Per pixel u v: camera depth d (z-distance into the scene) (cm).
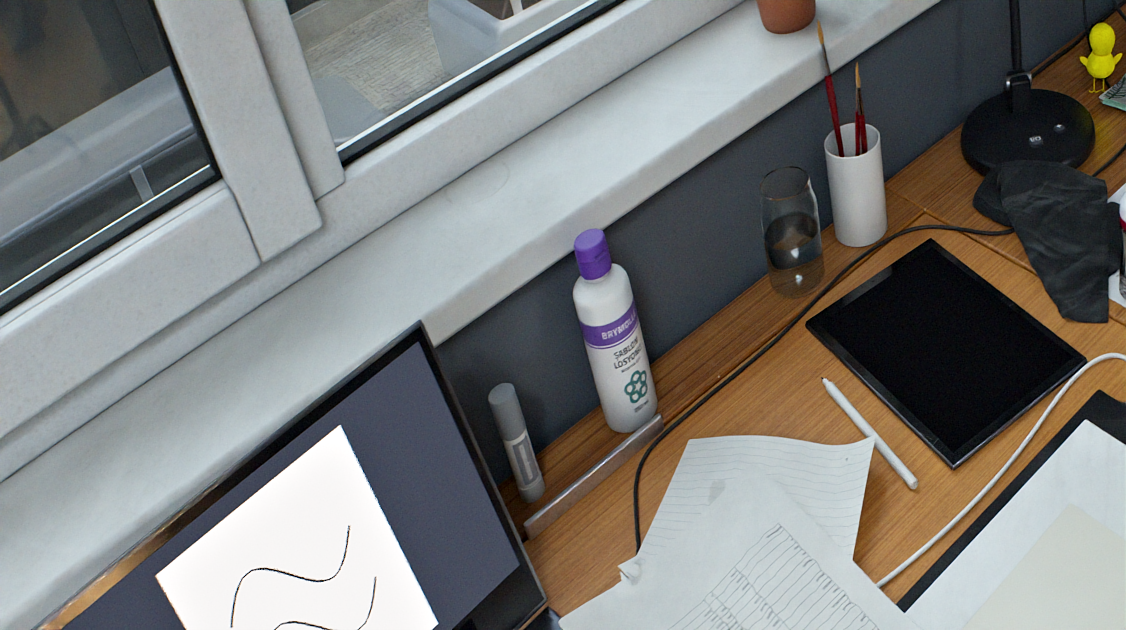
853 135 122.4
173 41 83.9
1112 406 100.0
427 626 83.9
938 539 92.9
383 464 80.6
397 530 81.7
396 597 82.0
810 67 116.3
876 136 120.4
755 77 114.1
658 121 110.5
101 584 67.7
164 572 70.4
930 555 92.1
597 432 107.5
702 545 95.2
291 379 89.3
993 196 125.7
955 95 139.1
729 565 92.8
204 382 90.7
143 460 84.7
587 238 98.6
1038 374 104.2
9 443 84.6
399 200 104.2
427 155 104.8
